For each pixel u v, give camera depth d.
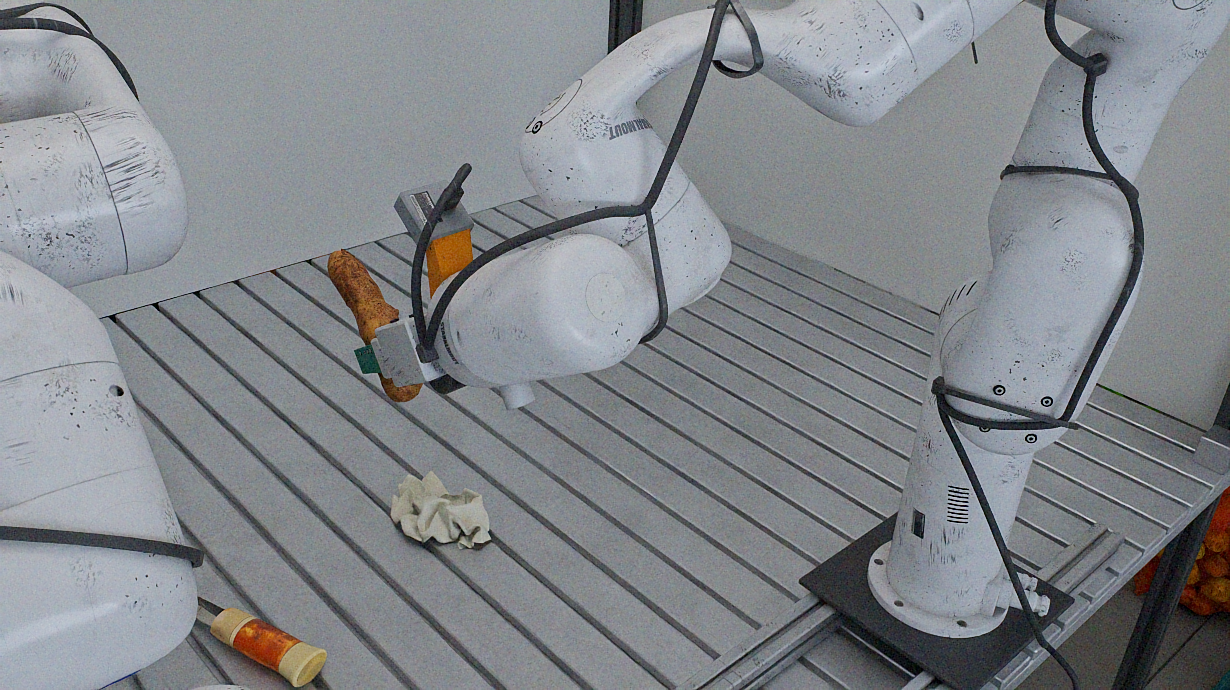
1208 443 1.265
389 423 1.264
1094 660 2.127
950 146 1.479
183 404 1.276
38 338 0.458
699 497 1.175
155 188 0.547
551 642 0.982
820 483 1.222
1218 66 1.212
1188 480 1.253
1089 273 0.726
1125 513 1.194
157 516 0.473
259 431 1.237
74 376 0.464
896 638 0.960
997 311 0.759
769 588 1.059
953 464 0.902
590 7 1.794
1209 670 2.123
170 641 0.473
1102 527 1.121
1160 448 1.307
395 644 0.971
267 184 1.522
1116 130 0.752
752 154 1.741
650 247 0.602
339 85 1.537
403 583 1.038
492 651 0.969
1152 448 1.306
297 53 1.475
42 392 0.453
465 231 0.682
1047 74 0.780
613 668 0.960
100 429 0.464
